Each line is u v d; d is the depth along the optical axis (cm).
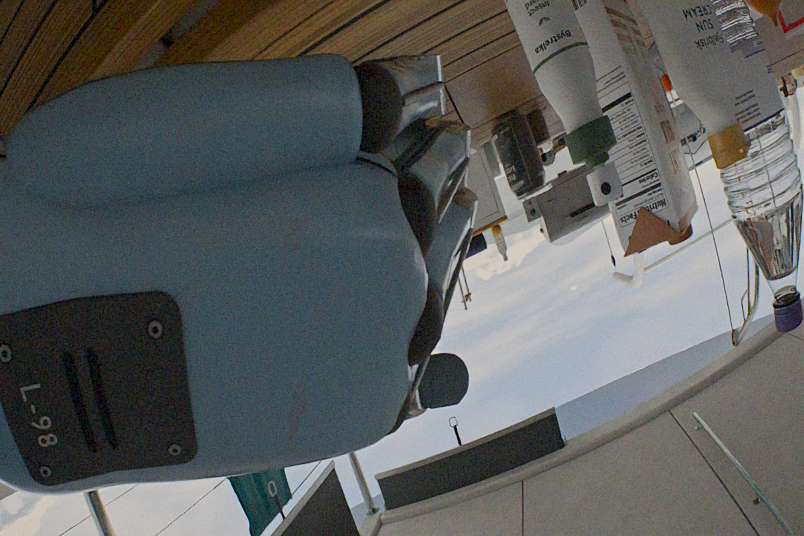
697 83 24.1
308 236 7.9
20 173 5.5
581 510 194.4
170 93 6.7
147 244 6.6
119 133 6.3
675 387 237.4
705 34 23.8
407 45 33.8
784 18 182.5
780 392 163.1
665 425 216.4
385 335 9.5
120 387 6.7
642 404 245.4
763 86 26.1
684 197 30.4
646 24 51.4
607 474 209.7
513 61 47.5
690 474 165.5
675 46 24.5
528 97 66.3
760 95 26.3
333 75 7.9
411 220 9.4
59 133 5.8
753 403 174.3
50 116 5.9
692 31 23.8
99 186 6.2
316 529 211.2
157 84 6.7
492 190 274.8
